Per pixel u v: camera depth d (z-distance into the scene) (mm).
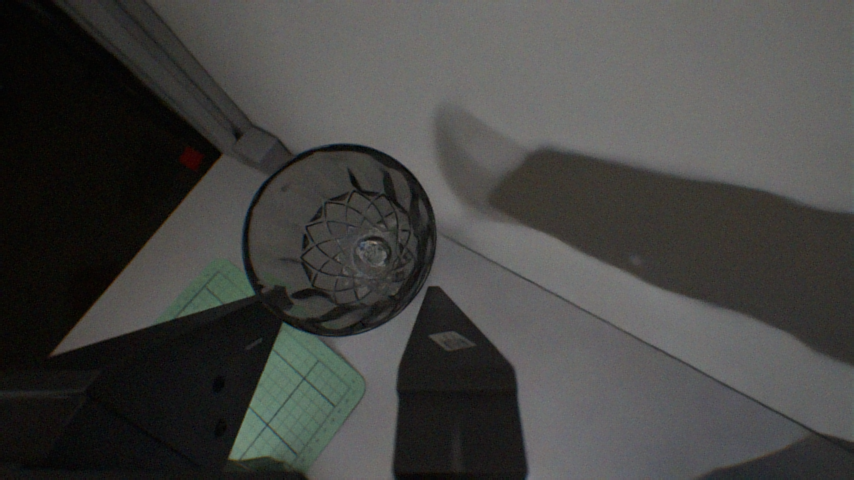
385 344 358
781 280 166
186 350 110
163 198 1393
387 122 238
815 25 84
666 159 141
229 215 420
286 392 347
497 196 245
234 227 414
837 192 116
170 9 268
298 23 195
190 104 345
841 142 103
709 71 105
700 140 126
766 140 114
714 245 170
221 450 125
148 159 1461
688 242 178
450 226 355
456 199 288
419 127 222
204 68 341
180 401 107
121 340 104
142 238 1341
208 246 409
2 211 1428
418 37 156
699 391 324
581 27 114
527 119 164
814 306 169
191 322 121
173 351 105
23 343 1238
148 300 392
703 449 309
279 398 345
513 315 358
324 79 234
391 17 154
